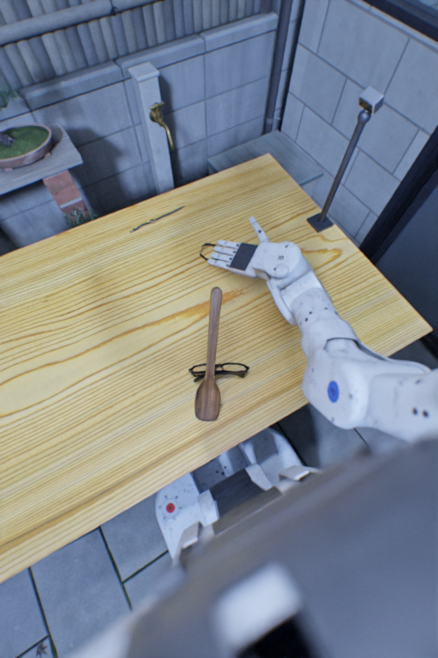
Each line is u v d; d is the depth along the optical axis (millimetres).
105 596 1211
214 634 69
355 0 1123
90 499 642
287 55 1612
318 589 68
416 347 1636
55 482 656
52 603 1203
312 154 1656
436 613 58
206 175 1963
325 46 1303
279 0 1386
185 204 987
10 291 855
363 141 1365
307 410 1504
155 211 975
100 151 1490
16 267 889
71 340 792
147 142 1394
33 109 1209
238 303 834
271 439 1092
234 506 579
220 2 1299
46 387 742
